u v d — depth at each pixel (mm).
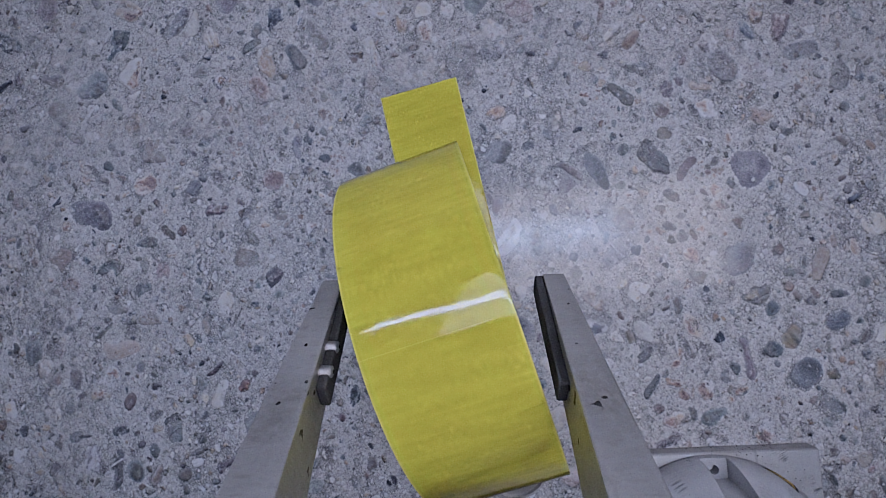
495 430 98
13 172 541
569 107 489
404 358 96
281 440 79
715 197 472
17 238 537
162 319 517
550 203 486
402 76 506
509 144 492
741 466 419
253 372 506
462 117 200
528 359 94
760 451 443
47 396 525
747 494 403
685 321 469
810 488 437
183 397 511
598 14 490
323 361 97
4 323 534
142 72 532
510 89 495
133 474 512
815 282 460
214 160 520
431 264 98
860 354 454
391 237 103
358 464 491
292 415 83
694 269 471
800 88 469
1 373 531
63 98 540
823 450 453
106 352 521
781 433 457
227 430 505
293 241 508
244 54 523
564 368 92
